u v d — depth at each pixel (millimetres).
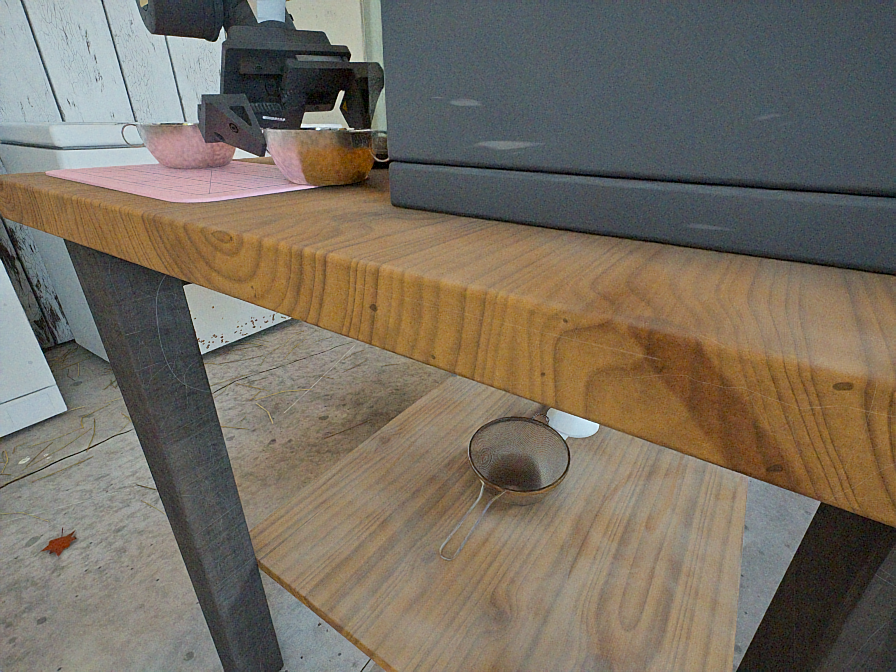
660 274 172
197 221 249
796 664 182
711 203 194
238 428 1420
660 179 203
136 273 450
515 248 204
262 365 1778
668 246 209
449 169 259
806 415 114
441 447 924
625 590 649
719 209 193
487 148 241
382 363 1801
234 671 735
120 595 927
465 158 250
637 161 204
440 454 905
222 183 367
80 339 1797
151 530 1071
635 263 184
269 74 375
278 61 363
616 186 212
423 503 790
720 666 561
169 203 298
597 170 215
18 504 1140
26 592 933
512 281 163
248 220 253
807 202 176
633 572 675
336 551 702
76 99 1756
